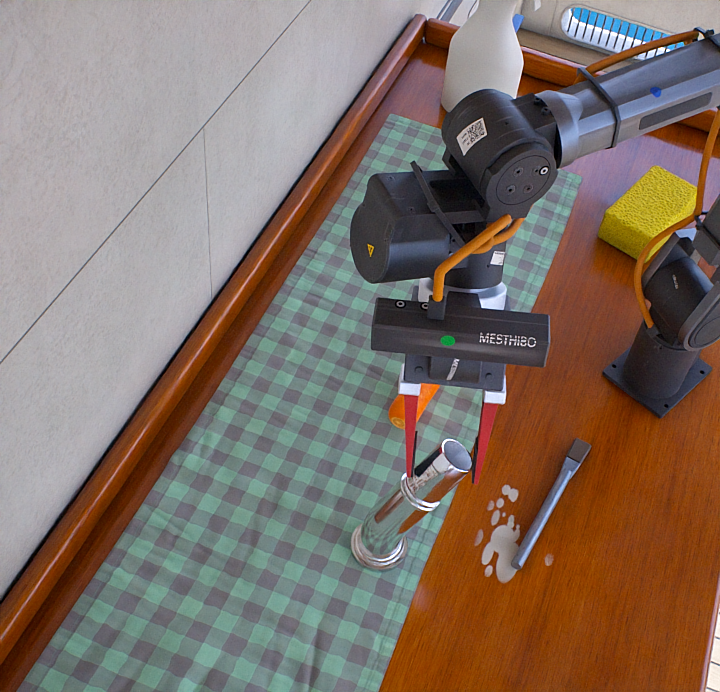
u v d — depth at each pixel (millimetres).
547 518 967
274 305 1102
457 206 724
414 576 917
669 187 1261
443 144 1321
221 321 1039
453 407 1046
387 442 1007
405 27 1436
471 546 946
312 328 1089
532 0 1214
